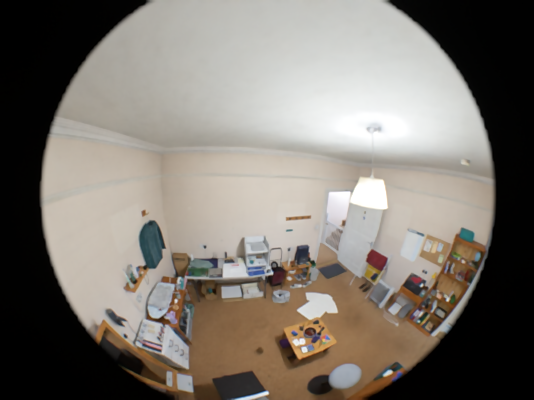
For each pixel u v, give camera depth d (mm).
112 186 789
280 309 2017
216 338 1255
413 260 1484
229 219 2454
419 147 711
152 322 716
